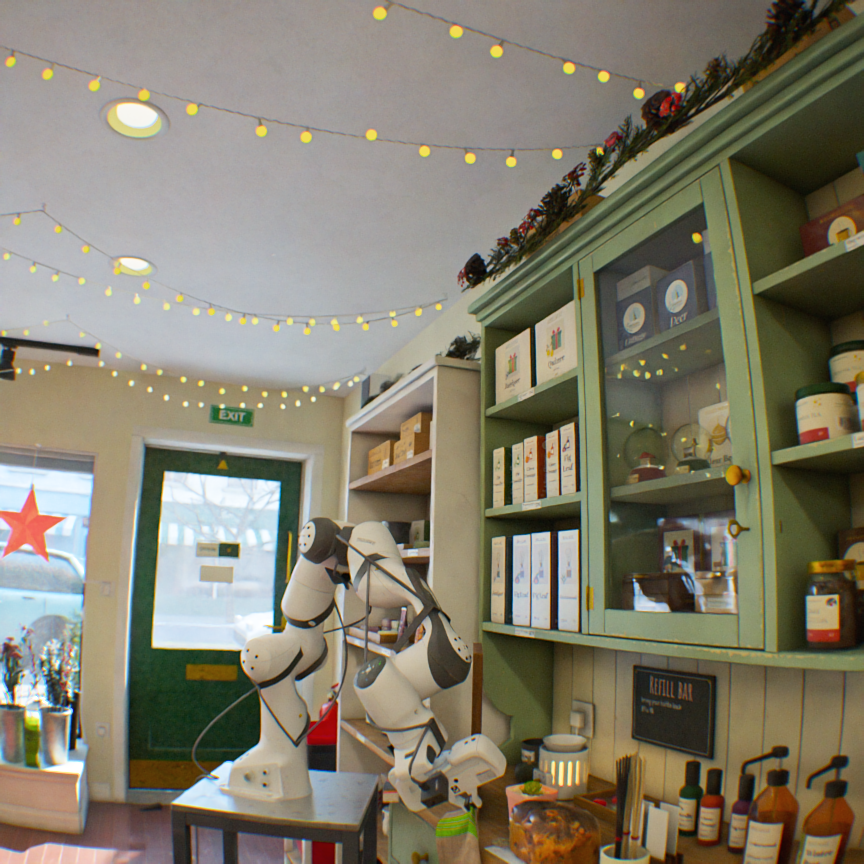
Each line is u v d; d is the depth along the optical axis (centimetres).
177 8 115.9
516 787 117.7
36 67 126.5
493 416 177.7
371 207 196.6
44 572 698.6
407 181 182.5
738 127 97.7
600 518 126.6
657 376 138.9
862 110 82.7
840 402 83.6
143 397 364.5
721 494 122.3
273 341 314.6
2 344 305.0
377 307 272.6
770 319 96.8
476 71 137.6
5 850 209.7
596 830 95.3
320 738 242.1
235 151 167.7
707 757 116.1
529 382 162.4
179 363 349.4
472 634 171.9
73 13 111.7
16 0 101.9
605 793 129.4
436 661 108.9
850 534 89.1
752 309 95.8
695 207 109.5
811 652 79.9
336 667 368.1
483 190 185.9
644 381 142.8
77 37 119.5
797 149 96.6
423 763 98.1
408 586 120.7
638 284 135.0
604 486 127.3
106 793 310.3
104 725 319.4
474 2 117.2
